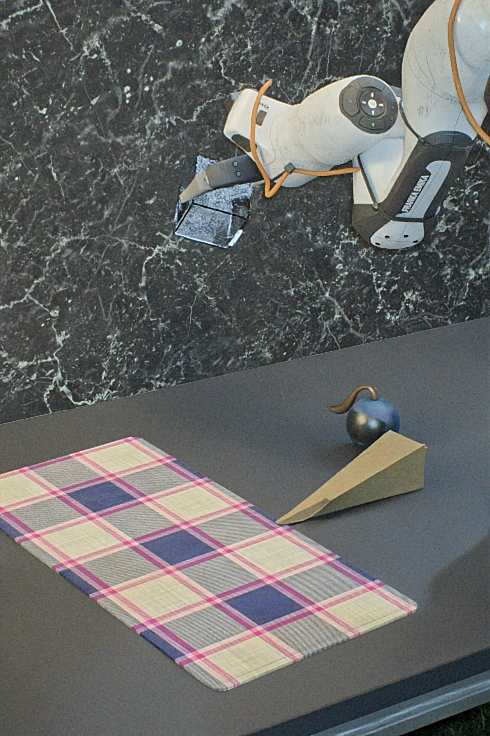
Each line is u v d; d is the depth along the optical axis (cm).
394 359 236.8
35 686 154.8
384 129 178.7
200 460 203.0
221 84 213.5
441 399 223.1
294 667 158.9
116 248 213.0
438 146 168.3
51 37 197.8
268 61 216.3
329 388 225.9
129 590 171.6
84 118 204.0
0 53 194.8
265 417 216.0
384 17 224.4
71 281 210.9
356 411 204.2
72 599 170.2
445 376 231.0
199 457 203.8
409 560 179.8
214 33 210.3
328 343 238.6
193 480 196.8
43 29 196.8
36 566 176.7
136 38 204.2
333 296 236.1
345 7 220.3
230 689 155.0
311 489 195.9
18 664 158.3
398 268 241.3
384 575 176.5
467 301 251.4
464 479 199.4
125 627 165.2
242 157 194.2
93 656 160.0
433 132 168.0
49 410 215.6
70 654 160.2
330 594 171.7
